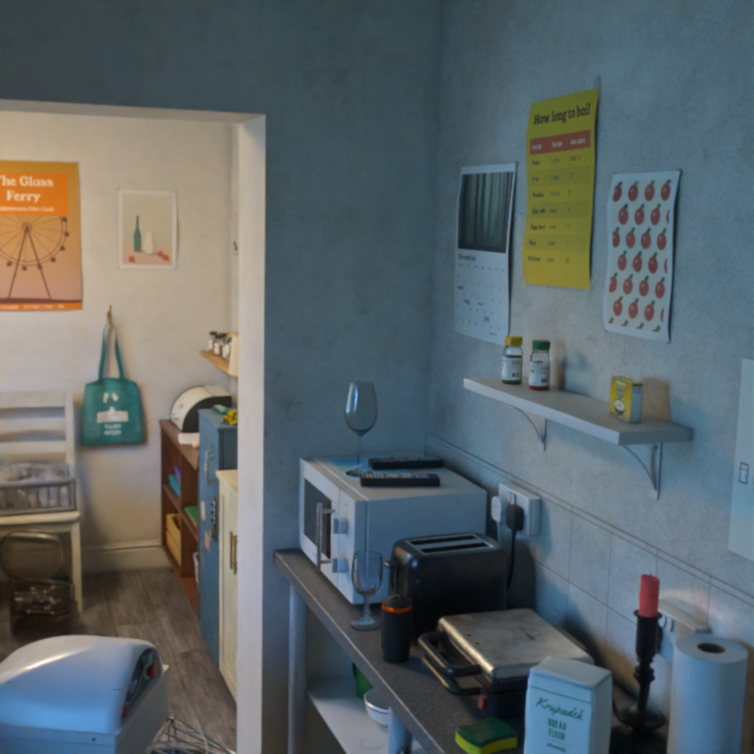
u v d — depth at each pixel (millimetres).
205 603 4229
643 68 1912
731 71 1687
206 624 4222
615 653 2044
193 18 2545
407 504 2394
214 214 5223
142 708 2308
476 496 2452
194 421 4952
